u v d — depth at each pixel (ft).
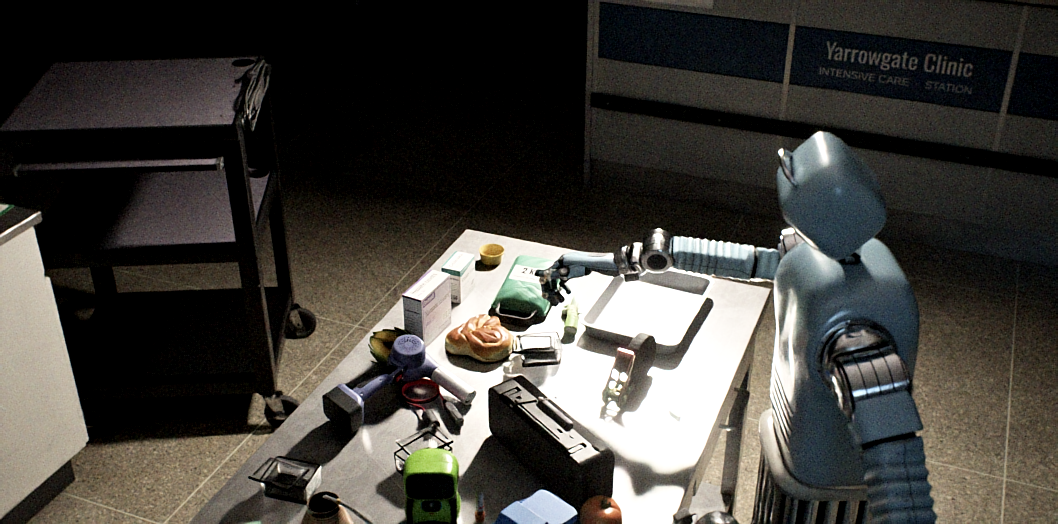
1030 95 13.920
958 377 12.771
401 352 7.611
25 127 10.243
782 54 14.858
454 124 18.970
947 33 13.953
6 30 23.159
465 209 16.314
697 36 15.184
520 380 7.207
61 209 11.576
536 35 22.864
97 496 11.082
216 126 10.232
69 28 23.264
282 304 12.912
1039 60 13.694
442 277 8.230
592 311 8.451
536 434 6.825
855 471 5.986
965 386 12.624
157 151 10.490
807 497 6.109
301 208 16.345
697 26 15.120
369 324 13.718
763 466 6.555
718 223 15.940
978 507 10.937
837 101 14.870
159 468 11.440
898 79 14.438
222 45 22.364
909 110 14.567
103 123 10.317
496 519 6.164
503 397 7.108
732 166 15.866
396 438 7.315
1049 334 13.519
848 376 5.272
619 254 7.660
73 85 11.127
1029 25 13.555
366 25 23.414
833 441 5.875
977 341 13.392
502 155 17.906
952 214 14.987
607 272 7.692
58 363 10.661
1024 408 12.279
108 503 10.996
